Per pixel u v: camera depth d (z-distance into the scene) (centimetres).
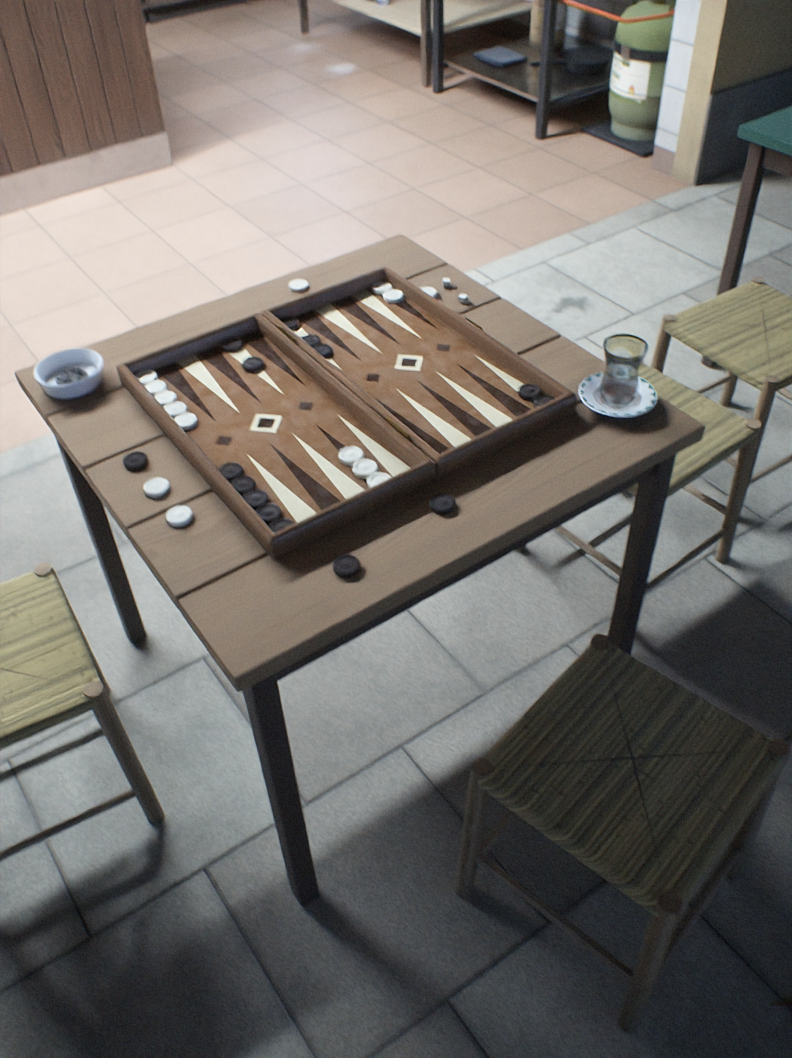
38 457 233.3
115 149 345.0
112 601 197.4
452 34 470.0
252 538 117.6
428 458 122.8
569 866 152.1
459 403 135.4
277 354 146.1
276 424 133.2
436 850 154.8
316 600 109.7
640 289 282.7
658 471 135.5
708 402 181.3
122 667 184.6
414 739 170.6
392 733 171.6
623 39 339.2
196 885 151.7
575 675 135.3
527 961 141.3
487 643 186.1
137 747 171.1
